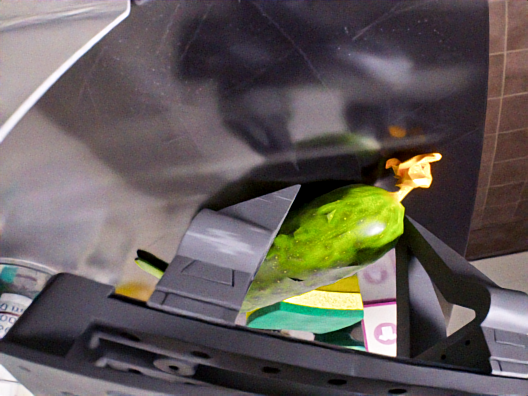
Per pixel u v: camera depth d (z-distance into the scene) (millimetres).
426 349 119
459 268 115
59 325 56
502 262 2220
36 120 110
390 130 127
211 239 79
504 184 1508
